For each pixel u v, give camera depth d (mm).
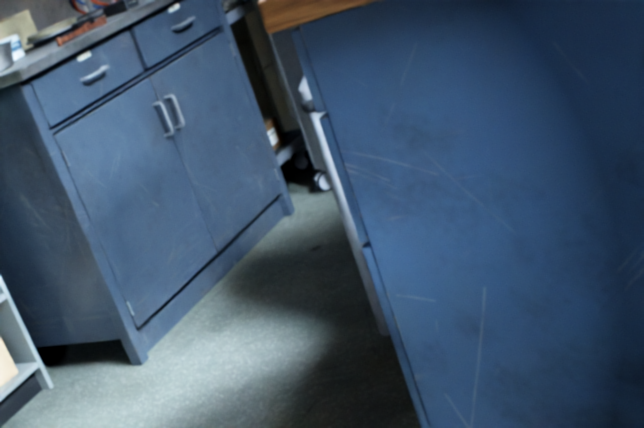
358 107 1349
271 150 3521
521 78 1216
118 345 3073
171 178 3041
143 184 2930
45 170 2671
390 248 1433
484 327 1418
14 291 2989
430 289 1433
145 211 2926
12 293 2999
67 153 2682
